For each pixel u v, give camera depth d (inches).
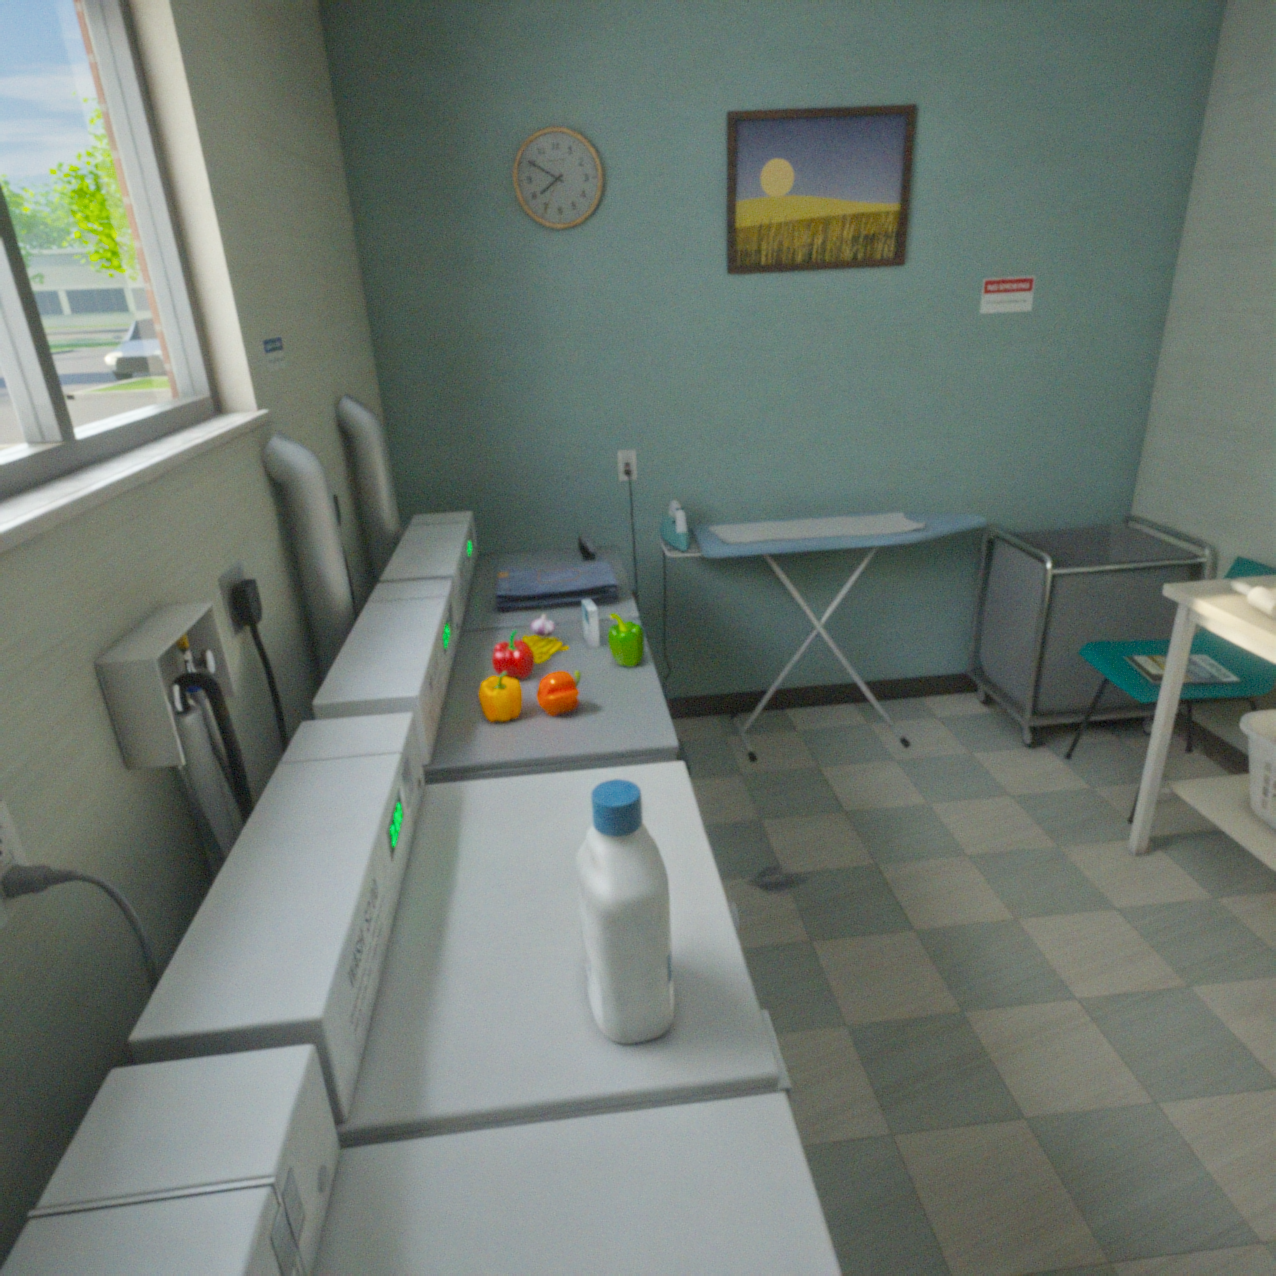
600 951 37.91
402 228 116.25
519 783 60.88
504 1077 38.31
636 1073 38.19
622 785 38.70
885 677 150.11
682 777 60.65
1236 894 102.04
